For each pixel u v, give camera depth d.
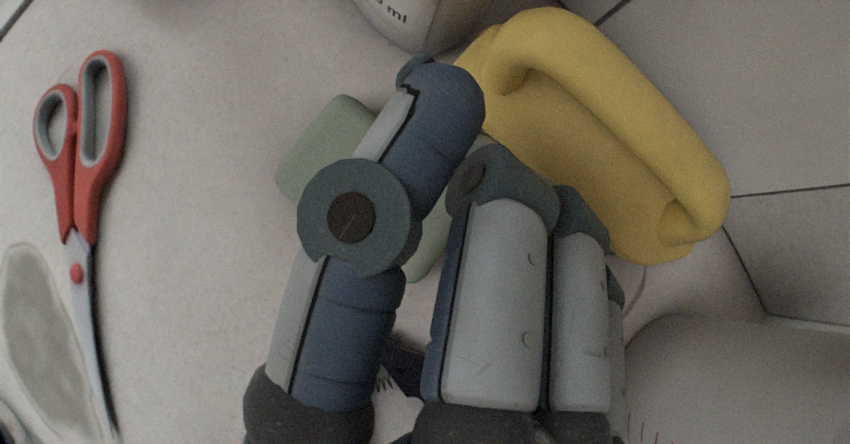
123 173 0.121
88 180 0.105
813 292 0.192
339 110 0.136
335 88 0.161
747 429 0.098
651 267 0.211
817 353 0.096
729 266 0.240
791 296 0.216
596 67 0.108
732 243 0.249
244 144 0.145
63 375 0.091
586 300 0.062
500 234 0.053
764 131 0.158
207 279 0.134
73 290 0.098
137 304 0.118
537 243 0.056
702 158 0.120
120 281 0.116
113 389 0.105
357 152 0.050
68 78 0.107
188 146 0.135
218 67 0.142
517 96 0.151
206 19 0.140
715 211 0.124
